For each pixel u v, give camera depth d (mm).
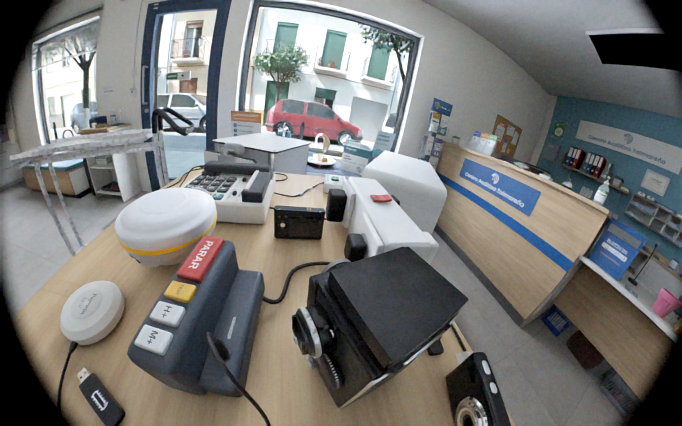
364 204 315
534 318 1035
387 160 1073
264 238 329
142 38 974
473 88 1928
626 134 1009
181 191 228
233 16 1181
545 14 781
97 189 1225
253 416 98
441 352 177
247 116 1428
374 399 132
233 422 88
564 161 1922
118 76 1044
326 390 136
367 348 81
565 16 656
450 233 1954
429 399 132
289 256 303
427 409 122
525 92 2047
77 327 66
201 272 138
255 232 339
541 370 655
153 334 77
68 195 1024
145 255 147
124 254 189
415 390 142
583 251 674
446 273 1546
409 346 71
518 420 430
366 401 130
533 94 2080
